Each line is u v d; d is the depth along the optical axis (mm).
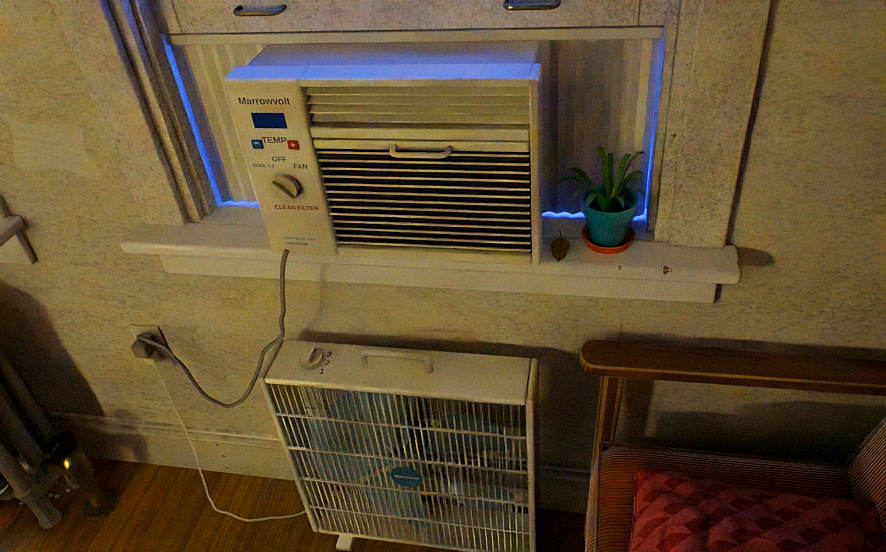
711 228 1070
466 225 1070
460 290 1264
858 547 973
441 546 1532
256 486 1721
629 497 1146
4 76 1159
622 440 1434
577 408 1399
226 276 1352
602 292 1187
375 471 1447
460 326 1319
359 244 1145
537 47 999
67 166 1254
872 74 906
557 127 1101
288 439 1408
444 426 1309
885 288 1099
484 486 1404
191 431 1690
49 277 1449
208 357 1515
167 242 1232
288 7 1050
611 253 1100
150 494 1728
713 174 1014
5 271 1463
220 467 1751
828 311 1146
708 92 942
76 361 1612
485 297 1263
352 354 1315
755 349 1223
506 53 986
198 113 1214
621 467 1196
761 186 1031
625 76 1036
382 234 1123
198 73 1164
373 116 1000
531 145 964
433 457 1431
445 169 1027
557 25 994
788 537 970
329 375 1278
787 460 1197
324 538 1596
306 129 1015
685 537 965
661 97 995
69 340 1568
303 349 1337
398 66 972
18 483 1577
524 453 1518
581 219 1182
